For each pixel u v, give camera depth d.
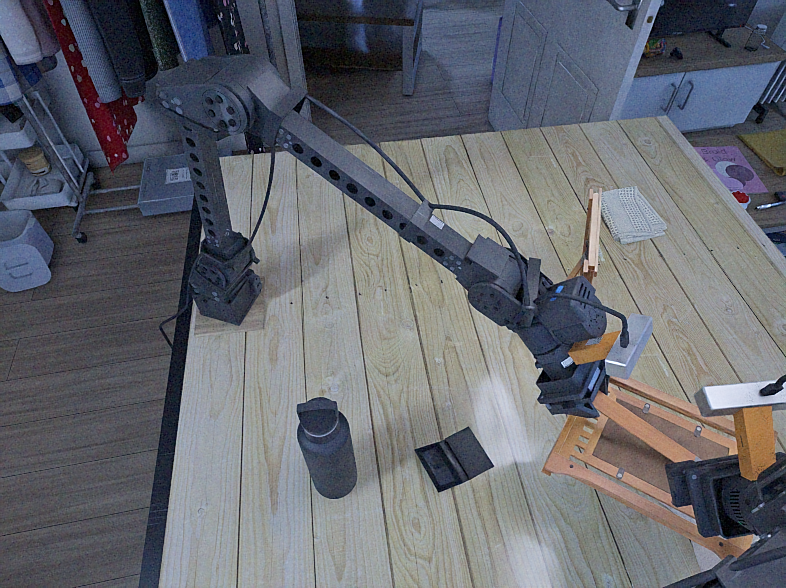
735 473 0.539
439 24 3.716
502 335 1.051
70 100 2.454
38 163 2.493
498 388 0.976
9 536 1.606
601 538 0.813
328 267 1.167
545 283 0.673
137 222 2.469
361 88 3.194
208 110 0.623
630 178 1.353
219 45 2.393
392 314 1.085
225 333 1.053
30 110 2.170
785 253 2.127
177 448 0.908
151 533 0.824
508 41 2.515
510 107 2.629
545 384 0.703
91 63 1.659
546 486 0.863
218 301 1.009
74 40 1.742
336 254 1.192
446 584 0.775
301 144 0.633
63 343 2.046
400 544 0.809
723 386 0.529
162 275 2.262
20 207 2.369
